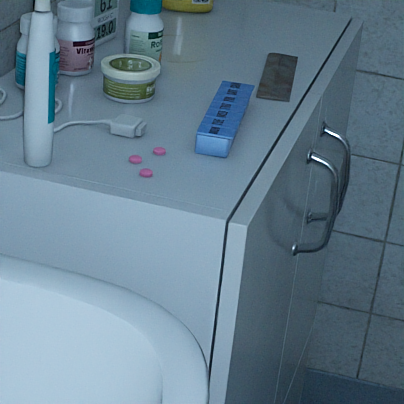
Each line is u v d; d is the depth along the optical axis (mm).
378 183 1753
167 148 1028
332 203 1224
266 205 976
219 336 954
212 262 921
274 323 1235
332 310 1886
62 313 794
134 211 923
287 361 1489
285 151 1054
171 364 716
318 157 1206
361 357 1912
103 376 790
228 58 1305
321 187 1433
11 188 953
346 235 1813
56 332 801
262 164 1026
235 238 905
